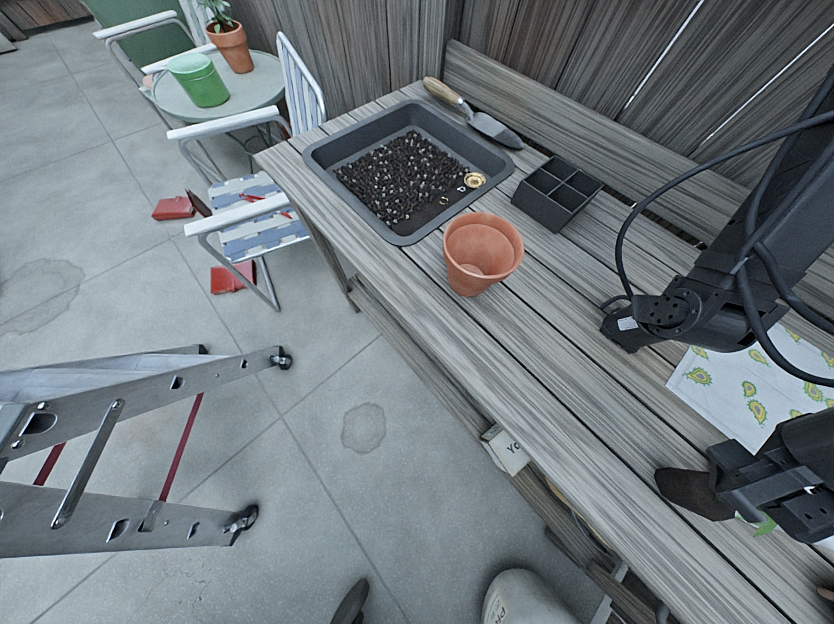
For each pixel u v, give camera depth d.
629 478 0.292
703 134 0.409
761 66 0.335
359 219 0.451
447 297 0.388
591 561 0.718
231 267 0.901
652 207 0.471
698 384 0.340
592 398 0.329
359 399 1.116
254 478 0.982
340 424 1.071
